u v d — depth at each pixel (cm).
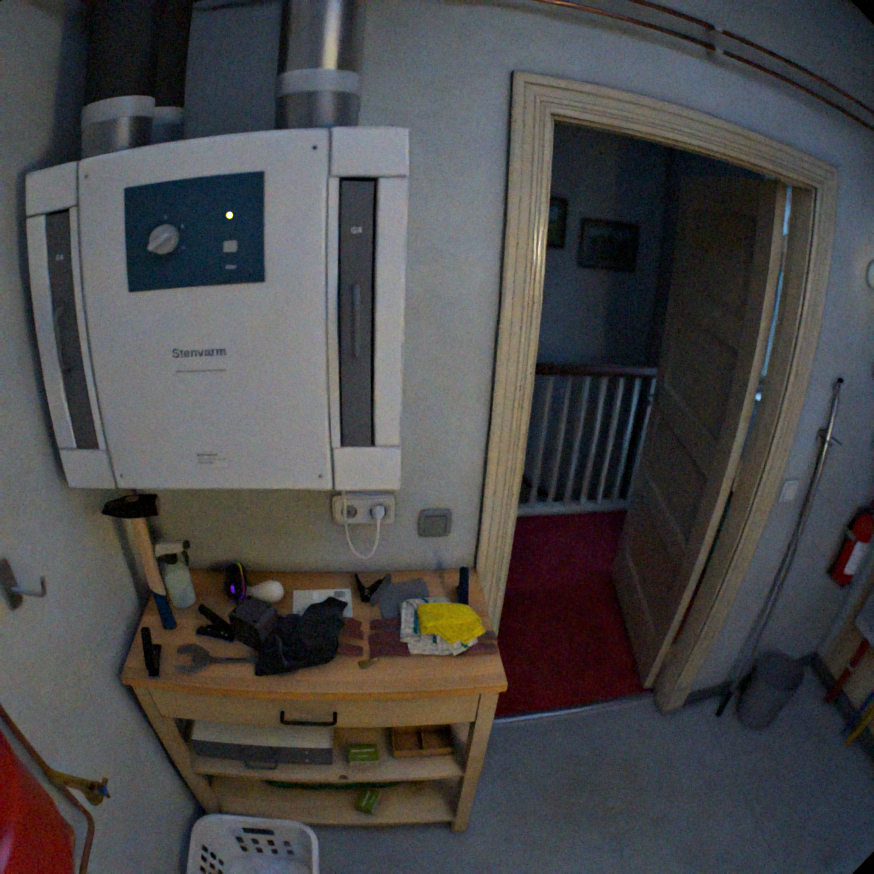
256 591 127.1
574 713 198.6
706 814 143.6
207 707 106.5
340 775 126.0
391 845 143.3
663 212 350.5
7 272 64.8
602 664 221.7
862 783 131.8
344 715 110.3
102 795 59.5
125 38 55.2
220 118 91.4
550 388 297.5
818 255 114.2
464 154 100.8
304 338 77.2
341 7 59.0
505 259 109.6
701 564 175.2
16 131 57.4
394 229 71.9
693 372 192.6
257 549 136.7
